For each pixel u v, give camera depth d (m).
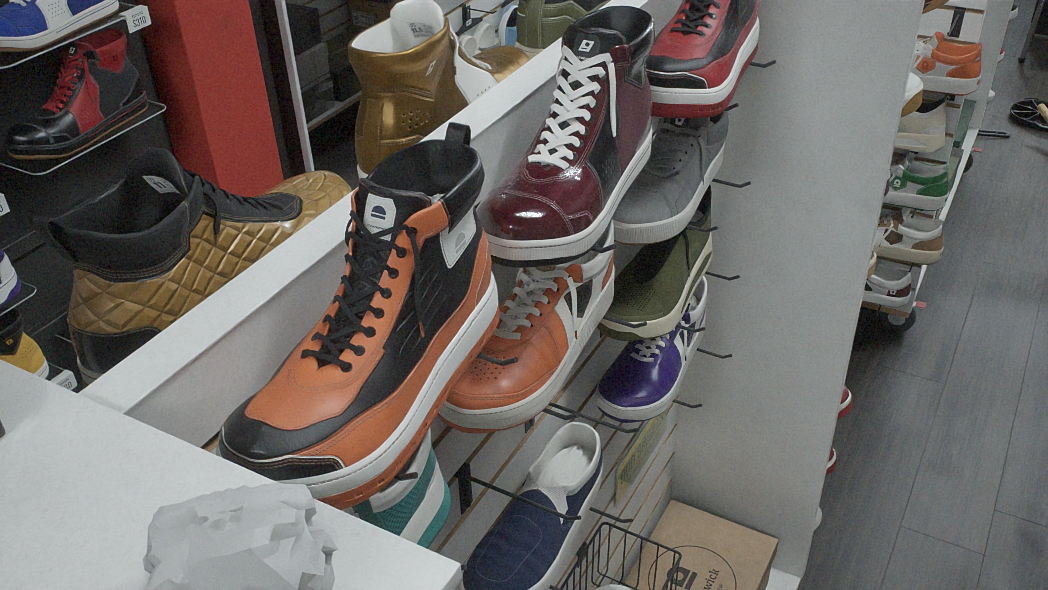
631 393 1.378
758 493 1.929
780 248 1.610
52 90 1.899
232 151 2.202
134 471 0.576
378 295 0.698
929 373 2.710
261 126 2.263
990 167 3.626
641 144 1.034
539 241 0.879
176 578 0.440
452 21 3.036
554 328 0.987
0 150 1.820
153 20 2.009
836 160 1.481
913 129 2.324
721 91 1.147
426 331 0.729
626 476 1.702
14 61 1.814
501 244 0.876
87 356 0.739
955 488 2.369
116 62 1.869
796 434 1.802
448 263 0.743
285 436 0.639
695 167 1.257
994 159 3.673
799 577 1.998
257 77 2.210
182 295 0.759
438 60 0.985
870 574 2.174
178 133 2.165
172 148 2.203
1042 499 2.332
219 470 0.574
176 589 0.441
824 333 1.656
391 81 0.952
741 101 1.507
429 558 0.517
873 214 1.498
